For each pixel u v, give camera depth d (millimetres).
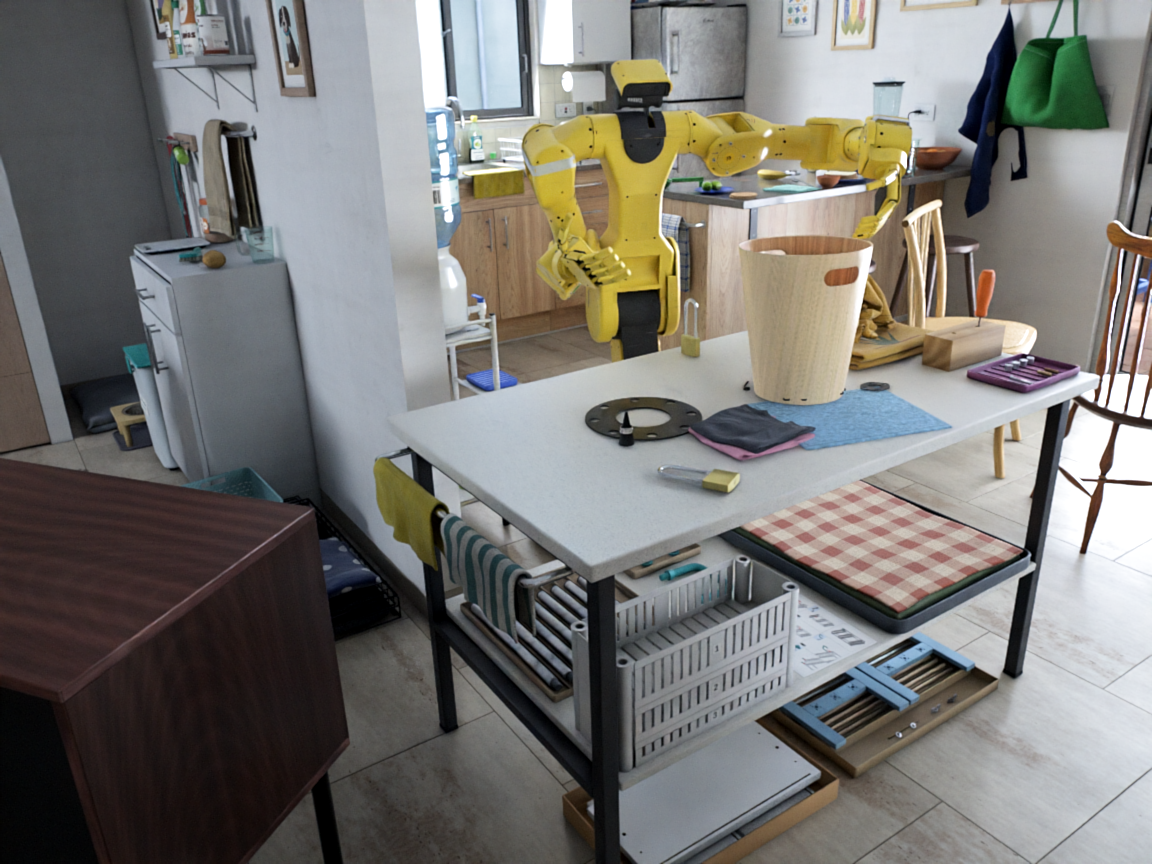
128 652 1070
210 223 3051
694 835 1701
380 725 2098
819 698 2117
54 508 1407
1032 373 1919
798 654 1771
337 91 2162
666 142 2182
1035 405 1793
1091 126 3686
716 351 2157
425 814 1843
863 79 4584
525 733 2057
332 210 2383
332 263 2481
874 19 4441
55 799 1086
